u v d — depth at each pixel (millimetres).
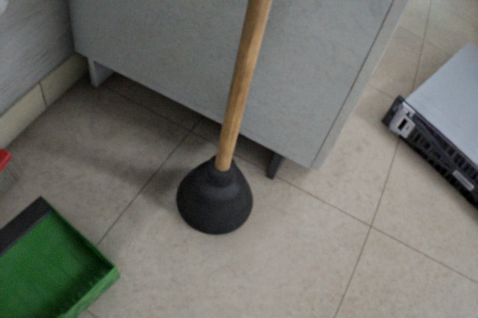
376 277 656
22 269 558
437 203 776
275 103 603
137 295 578
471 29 1336
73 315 518
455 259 699
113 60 721
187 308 579
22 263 564
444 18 1327
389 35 431
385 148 843
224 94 644
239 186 632
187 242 646
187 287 600
